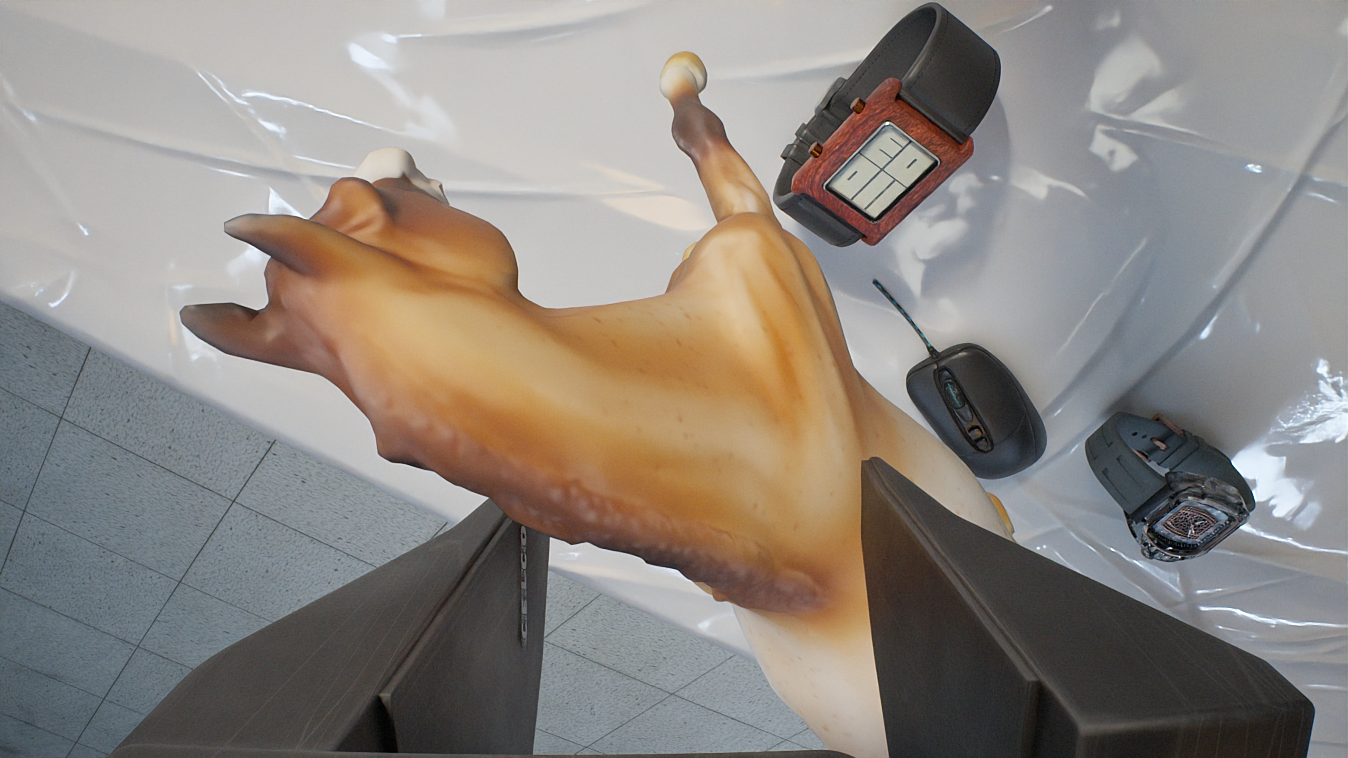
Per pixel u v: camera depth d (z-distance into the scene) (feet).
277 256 0.349
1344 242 1.244
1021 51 1.089
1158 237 1.250
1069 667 0.274
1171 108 1.127
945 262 1.291
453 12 1.073
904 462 0.535
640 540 0.410
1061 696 0.259
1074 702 0.255
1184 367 1.403
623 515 0.401
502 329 0.379
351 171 1.210
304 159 1.199
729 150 0.624
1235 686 0.256
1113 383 1.426
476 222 0.428
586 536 0.399
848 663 0.534
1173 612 1.809
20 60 1.099
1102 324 1.350
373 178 0.447
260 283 1.318
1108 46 1.079
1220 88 1.106
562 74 1.124
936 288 1.320
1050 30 1.070
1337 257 1.261
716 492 0.436
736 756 0.239
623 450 0.400
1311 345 1.364
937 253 1.281
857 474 0.495
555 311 0.433
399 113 1.157
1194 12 1.045
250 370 1.394
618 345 0.429
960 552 0.363
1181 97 1.117
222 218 1.254
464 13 1.074
